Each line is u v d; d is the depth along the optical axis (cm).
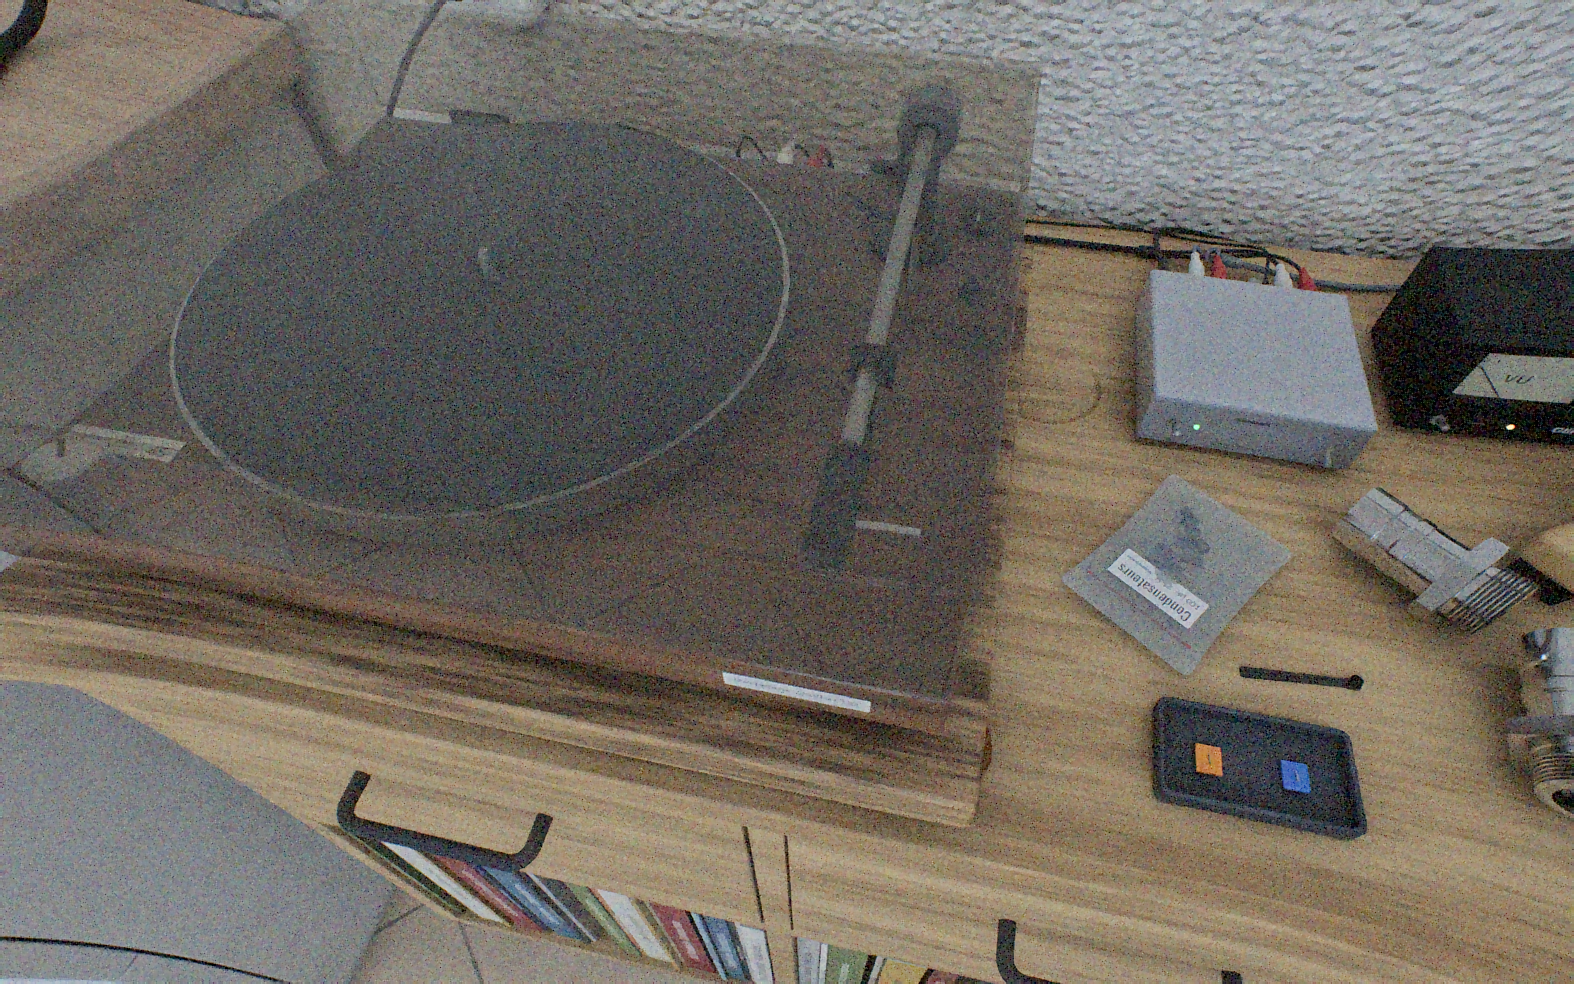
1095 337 59.9
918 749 37.1
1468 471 52.8
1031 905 45.5
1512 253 53.5
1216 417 51.2
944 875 44.6
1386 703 43.9
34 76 62.8
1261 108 59.9
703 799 41.2
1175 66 59.0
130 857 72.8
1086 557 49.2
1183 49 58.1
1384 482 52.3
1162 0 56.1
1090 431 54.8
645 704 38.4
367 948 108.3
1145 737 42.8
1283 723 42.0
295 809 68.9
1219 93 59.7
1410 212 63.6
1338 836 39.5
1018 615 46.9
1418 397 52.4
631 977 106.2
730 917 64.5
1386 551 45.9
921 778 36.4
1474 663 45.2
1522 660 43.1
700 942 82.0
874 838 40.1
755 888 56.8
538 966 106.9
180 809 76.0
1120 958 50.2
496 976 106.3
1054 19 58.3
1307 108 59.4
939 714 33.9
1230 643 45.9
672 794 41.4
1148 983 53.3
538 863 64.0
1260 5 55.4
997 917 48.8
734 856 50.5
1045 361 58.6
